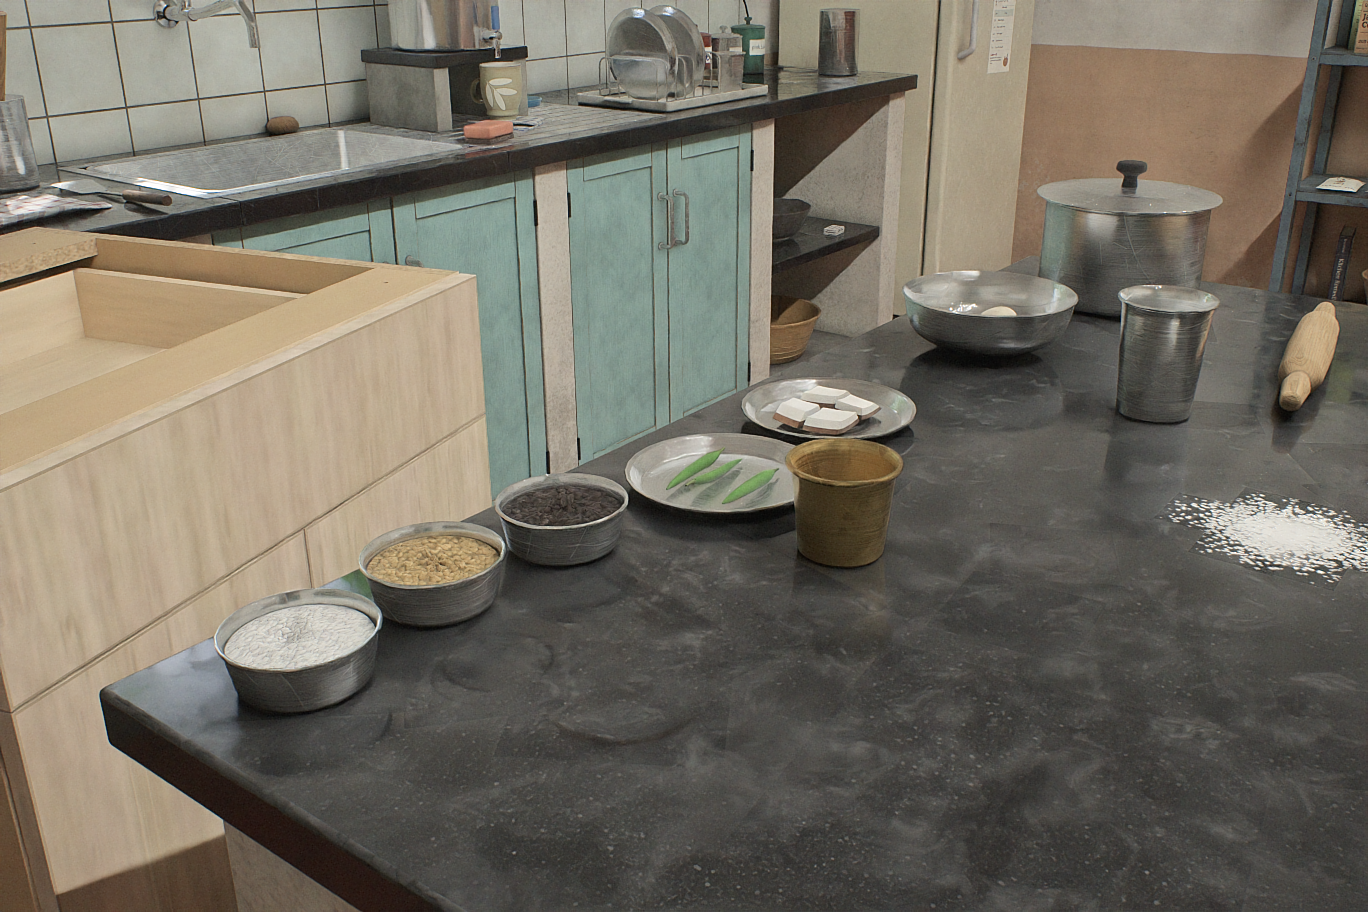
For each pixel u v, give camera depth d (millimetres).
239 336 1111
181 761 693
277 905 767
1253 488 984
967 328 1227
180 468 958
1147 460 1037
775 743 682
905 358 1284
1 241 1457
